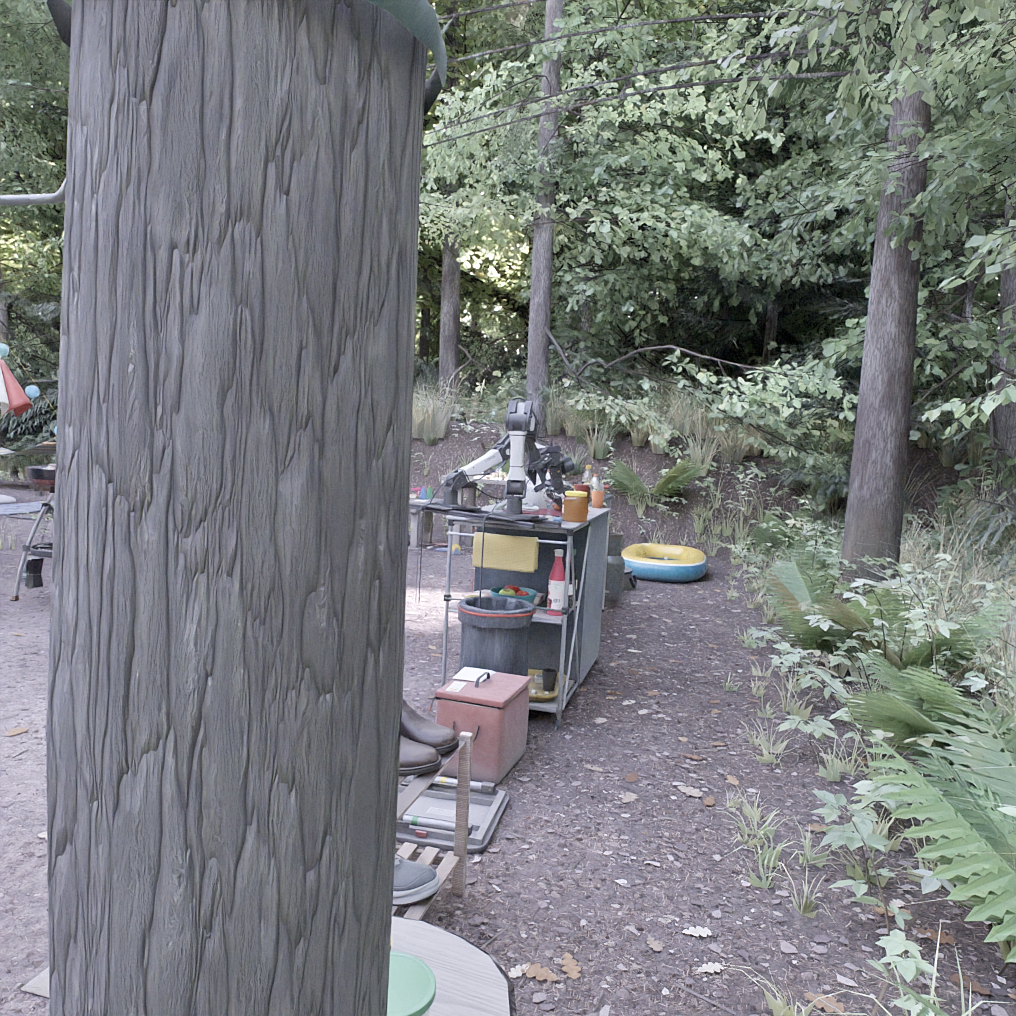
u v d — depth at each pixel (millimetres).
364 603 443
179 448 384
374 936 497
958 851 1815
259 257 385
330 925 446
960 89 3699
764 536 8222
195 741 397
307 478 410
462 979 1062
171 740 395
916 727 2827
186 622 391
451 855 2064
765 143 10650
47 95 14040
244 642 399
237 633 396
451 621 5073
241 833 408
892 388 5570
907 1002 1605
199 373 382
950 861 1861
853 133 8499
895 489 5626
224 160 376
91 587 396
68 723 408
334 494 420
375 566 447
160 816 397
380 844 479
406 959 942
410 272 462
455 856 2060
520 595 3413
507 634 3069
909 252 5505
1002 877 1835
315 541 416
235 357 384
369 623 447
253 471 393
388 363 441
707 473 9367
